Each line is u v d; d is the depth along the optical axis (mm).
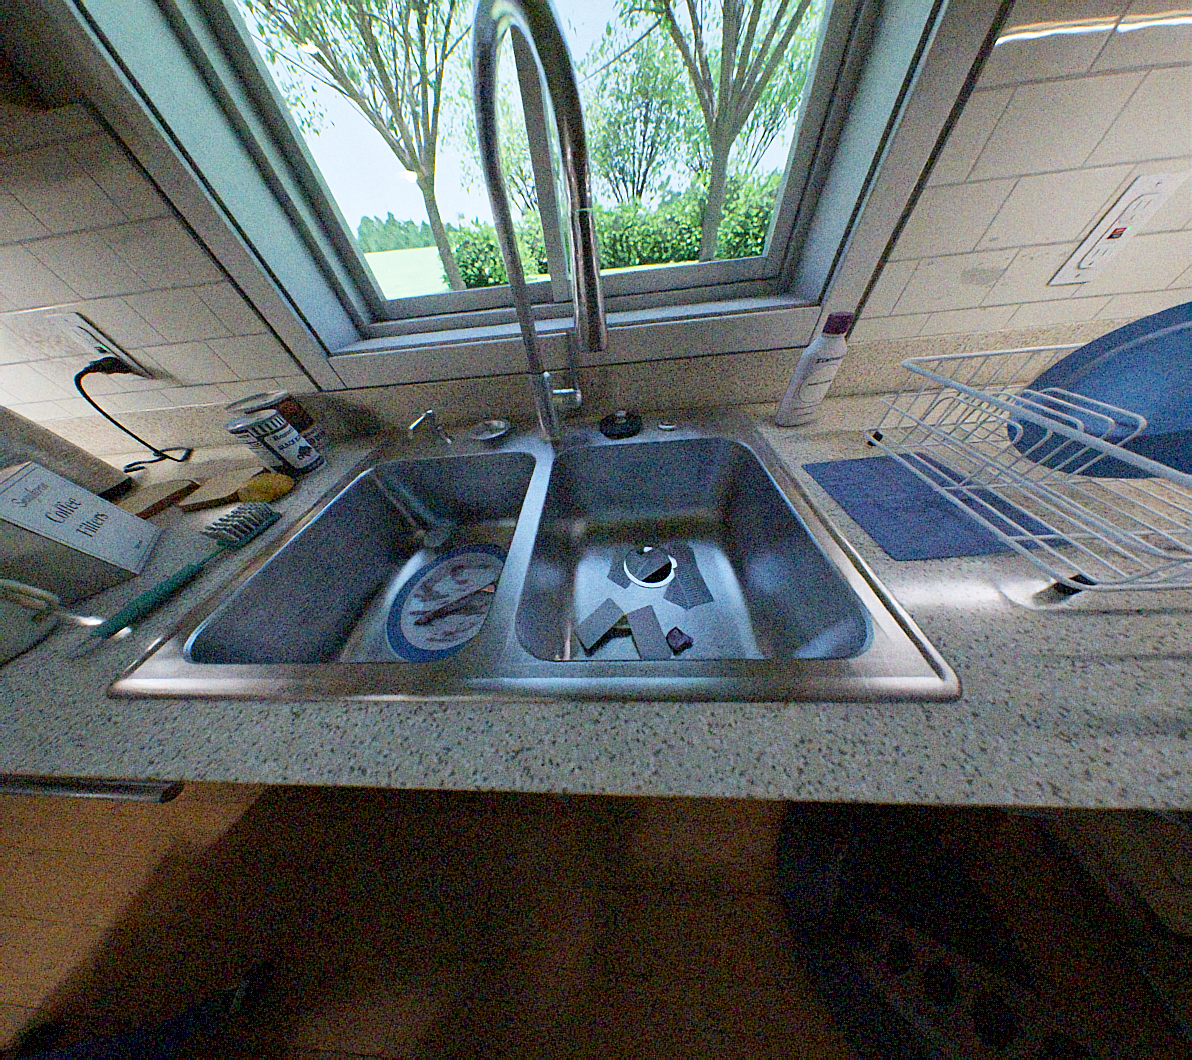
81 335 523
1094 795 172
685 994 607
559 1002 614
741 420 540
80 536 358
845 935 554
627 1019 593
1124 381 303
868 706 213
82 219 415
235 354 550
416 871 767
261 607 373
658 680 236
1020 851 696
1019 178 369
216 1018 572
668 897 698
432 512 658
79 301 490
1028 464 354
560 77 190
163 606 348
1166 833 523
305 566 427
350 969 667
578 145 207
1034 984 554
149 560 412
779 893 687
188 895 773
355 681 259
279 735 236
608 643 459
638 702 229
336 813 865
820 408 550
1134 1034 529
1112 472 302
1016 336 492
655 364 538
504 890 730
